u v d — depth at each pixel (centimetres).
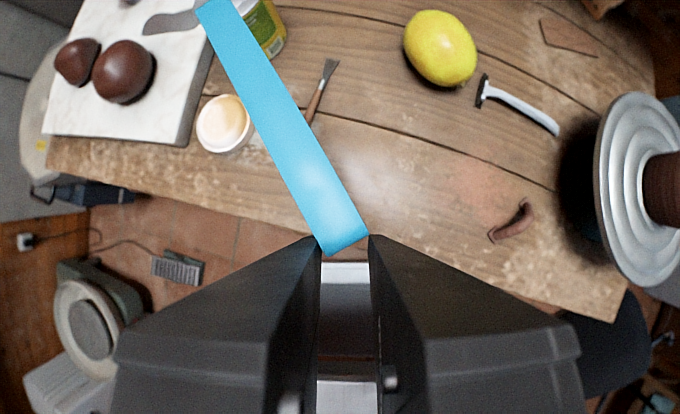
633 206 19.8
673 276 84.4
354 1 28.1
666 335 73.4
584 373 76.8
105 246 123.7
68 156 34.5
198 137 32.8
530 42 27.1
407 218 33.1
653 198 17.8
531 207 29.4
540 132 29.6
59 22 53.9
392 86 30.3
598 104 27.6
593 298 33.0
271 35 26.2
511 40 27.4
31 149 52.5
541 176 30.7
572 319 96.3
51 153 34.6
